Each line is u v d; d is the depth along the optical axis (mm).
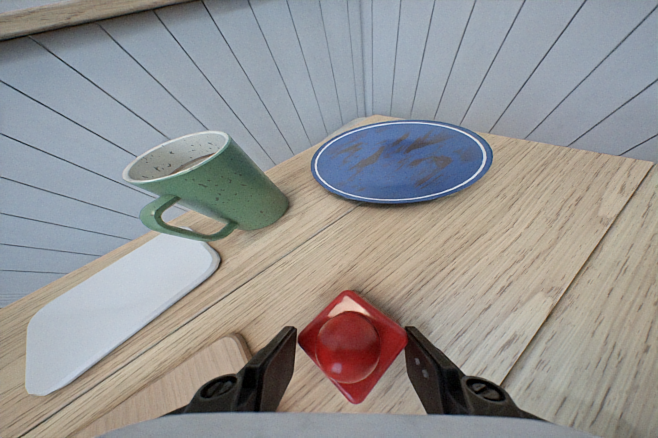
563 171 163
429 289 120
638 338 90
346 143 236
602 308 100
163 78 384
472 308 110
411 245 143
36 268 480
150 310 136
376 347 70
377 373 76
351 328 72
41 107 321
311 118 673
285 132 648
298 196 204
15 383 127
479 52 437
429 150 203
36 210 405
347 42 562
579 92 389
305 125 678
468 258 129
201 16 358
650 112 353
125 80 356
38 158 357
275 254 159
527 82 426
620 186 144
